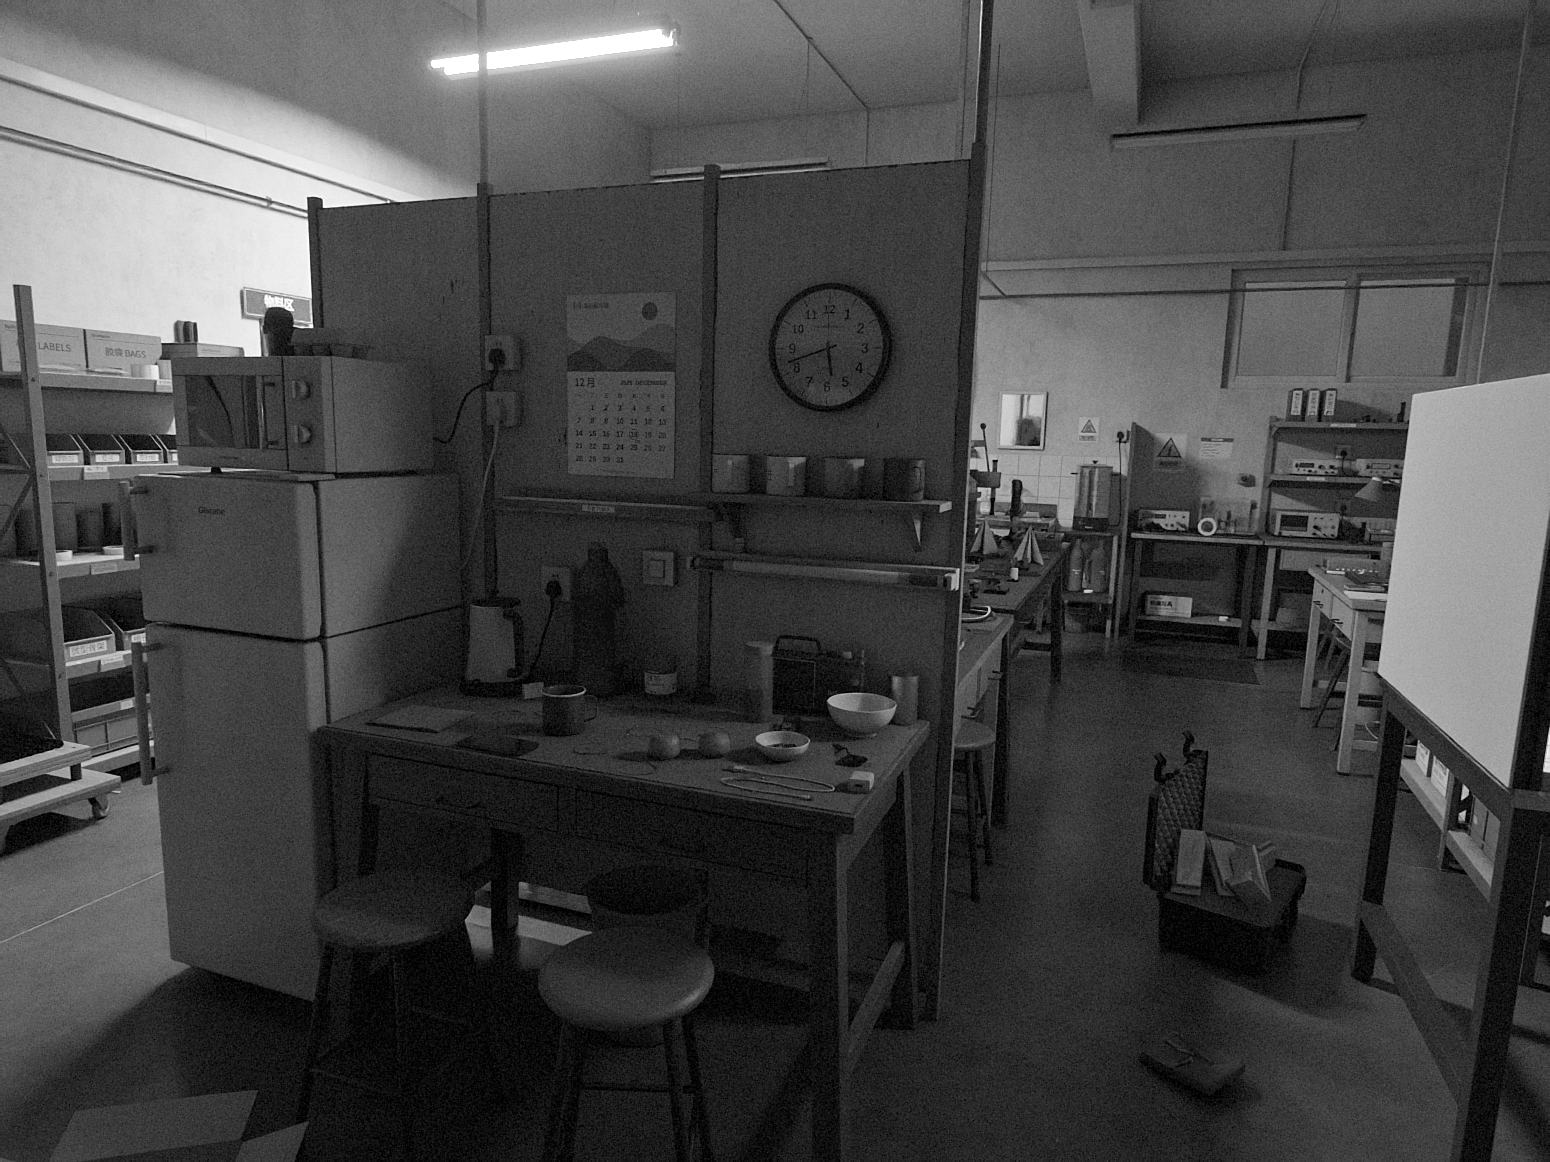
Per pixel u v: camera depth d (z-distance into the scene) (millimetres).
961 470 2129
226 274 4504
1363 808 3772
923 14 5697
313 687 2161
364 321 2659
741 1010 2358
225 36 4404
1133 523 7108
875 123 7373
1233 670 5996
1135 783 3987
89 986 2392
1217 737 4637
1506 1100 2099
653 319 2346
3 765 3142
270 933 2293
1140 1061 2201
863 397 2156
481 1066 2129
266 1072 2092
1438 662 2049
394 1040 2078
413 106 5521
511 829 1967
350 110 5103
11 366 3435
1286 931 2642
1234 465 6817
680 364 2340
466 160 5970
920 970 2447
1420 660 2164
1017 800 3768
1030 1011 2383
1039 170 7006
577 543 2513
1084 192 6920
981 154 2024
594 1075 2108
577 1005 1539
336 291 2679
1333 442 6545
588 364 2426
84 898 2827
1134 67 5631
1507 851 1685
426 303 2578
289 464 2208
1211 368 6785
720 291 2278
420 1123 1951
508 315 2493
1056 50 6177
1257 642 6880
